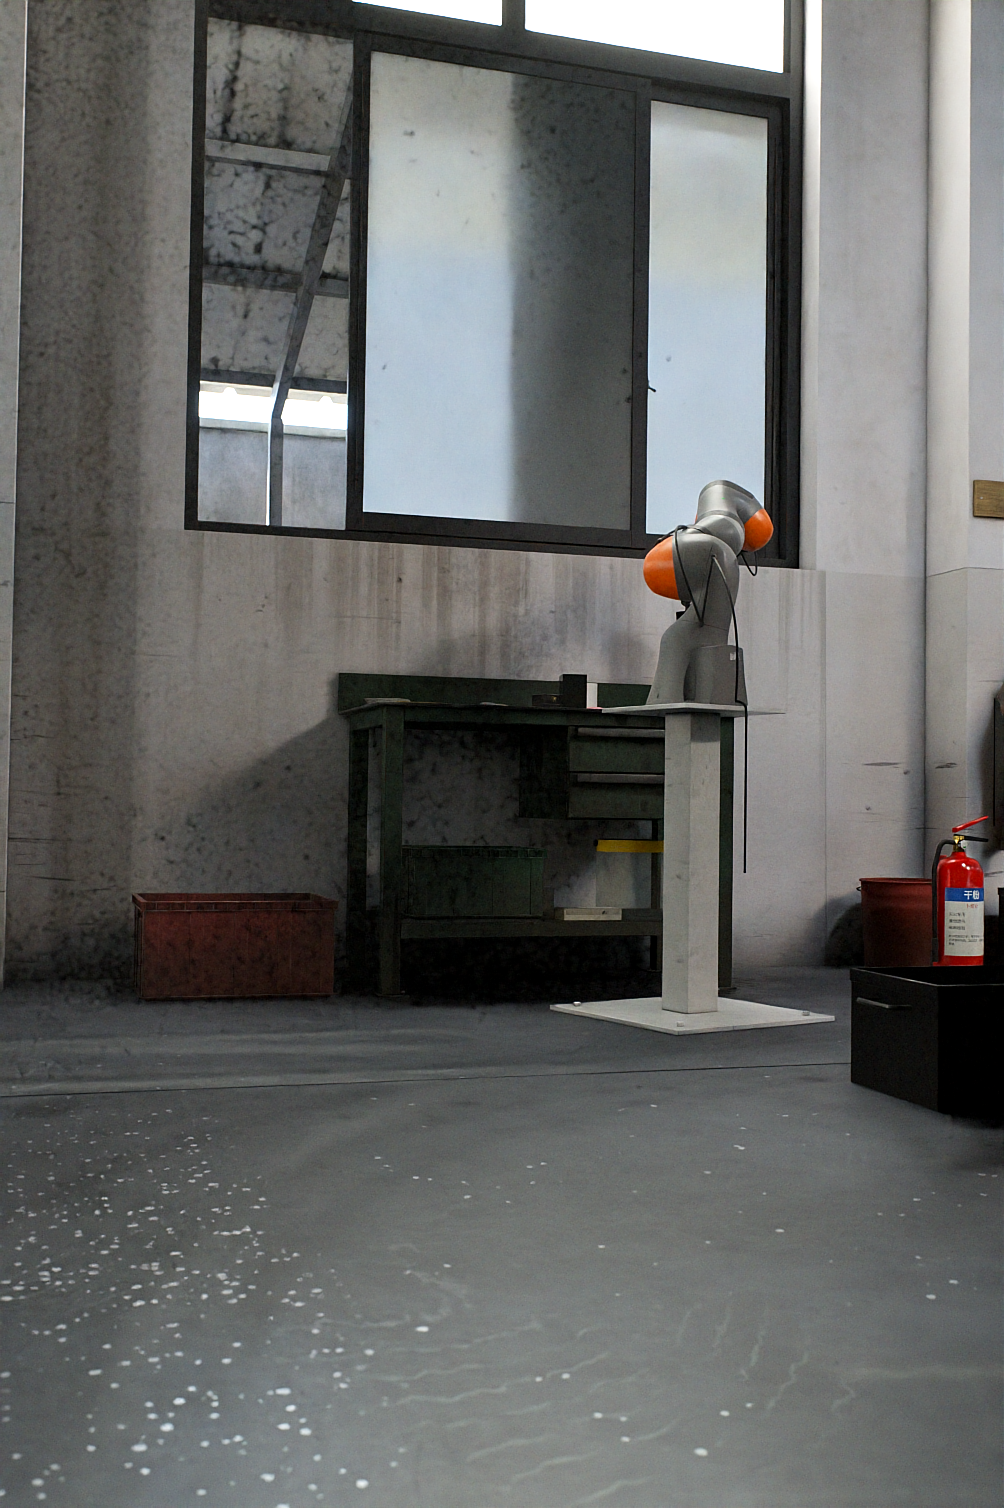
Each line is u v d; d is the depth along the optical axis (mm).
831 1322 1600
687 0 5343
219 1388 1397
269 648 4705
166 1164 2251
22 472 4507
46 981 4470
